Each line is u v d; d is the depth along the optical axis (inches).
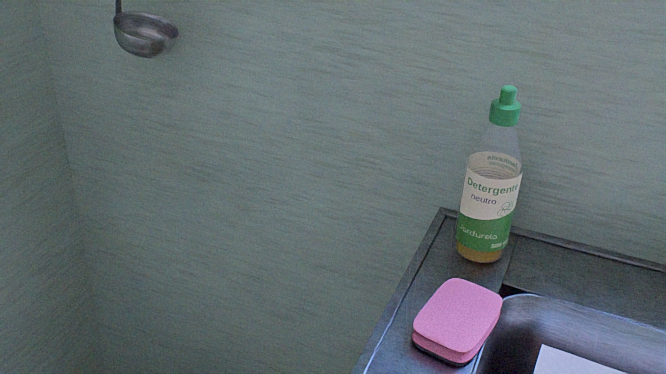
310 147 40.18
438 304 30.66
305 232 43.41
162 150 44.87
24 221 46.36
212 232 46.64
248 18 37.76
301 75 38.13
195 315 51.40
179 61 40.96
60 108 46.62
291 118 39.74
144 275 51.49
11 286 46.82
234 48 39.02
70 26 42.93
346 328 45.96
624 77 31.67
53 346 52.31
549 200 35.88
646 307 32.63
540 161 35.06
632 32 30.70
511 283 33.57
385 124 37.51
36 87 44.51
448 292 31.36
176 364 55.07
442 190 38.07
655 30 30.34
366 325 45.12
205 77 40.77
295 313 47.19
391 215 40.20
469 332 29.31
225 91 40.68
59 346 52.94
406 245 40.80
